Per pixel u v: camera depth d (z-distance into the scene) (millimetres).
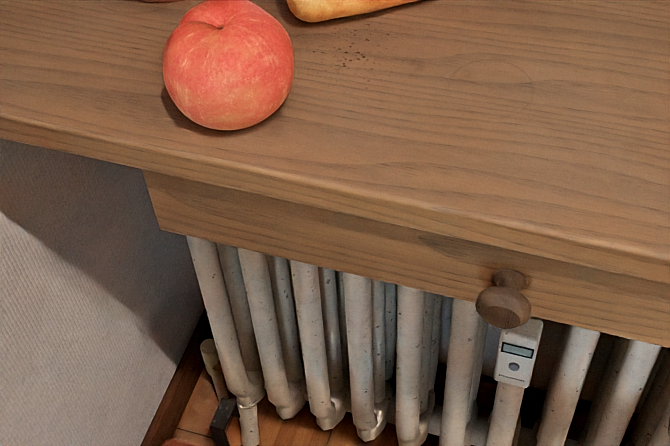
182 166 647
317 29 705
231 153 635
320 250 694
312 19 691
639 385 1018
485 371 1442
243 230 705
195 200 694
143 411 1393
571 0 711
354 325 1099
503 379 1036
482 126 638
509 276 640
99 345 1203
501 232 597
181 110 627
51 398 1110
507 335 968
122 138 649
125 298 1248
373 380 1219
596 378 1363
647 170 608
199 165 640
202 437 1491
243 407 1405
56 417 1133
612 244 575
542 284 643
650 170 608
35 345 1048
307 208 659
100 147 660
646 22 692
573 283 632
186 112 622
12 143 921
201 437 1491
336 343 1269
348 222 657
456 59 679
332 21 710
